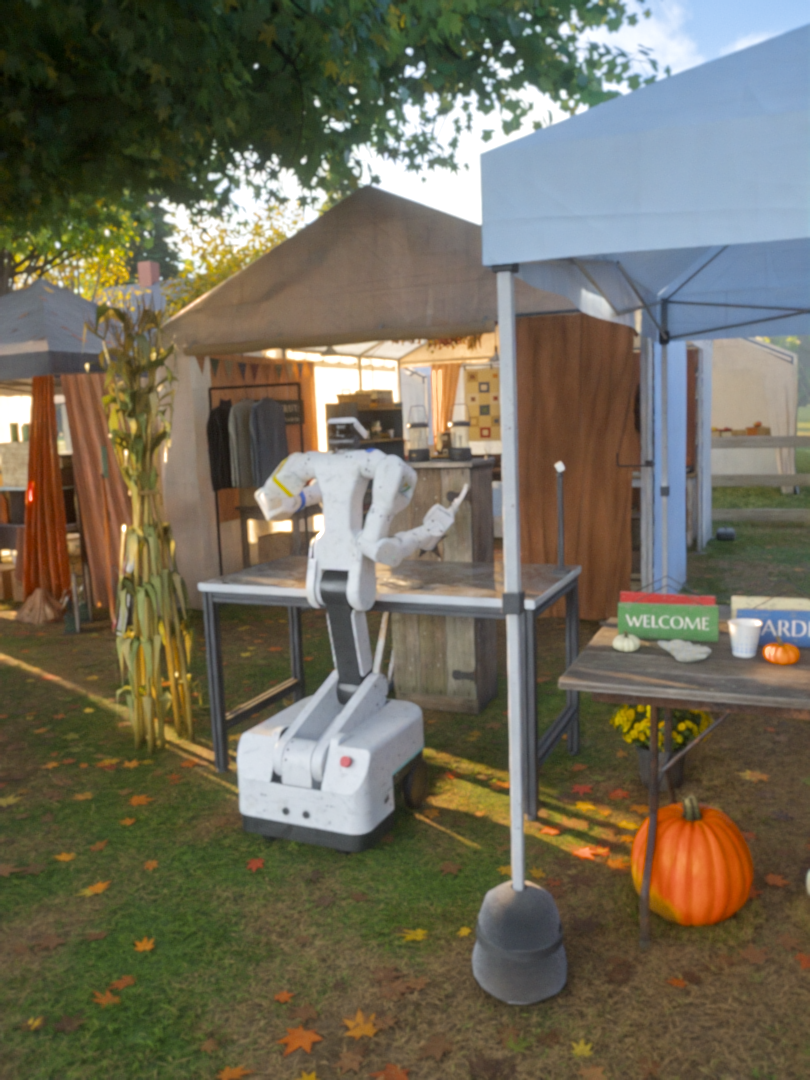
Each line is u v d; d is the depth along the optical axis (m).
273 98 4.491
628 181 1.900
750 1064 1.962
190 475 6.843
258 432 6.760
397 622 4.465
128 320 3.992
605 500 5.582
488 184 2.017
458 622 4.335
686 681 2.312
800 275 4.384
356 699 3.232
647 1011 2.157
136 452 3.917
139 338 3.758
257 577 3.754
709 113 1.895
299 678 4.326
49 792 3.605
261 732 3.155
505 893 2.254
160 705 4.037
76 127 4.295
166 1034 2.135
